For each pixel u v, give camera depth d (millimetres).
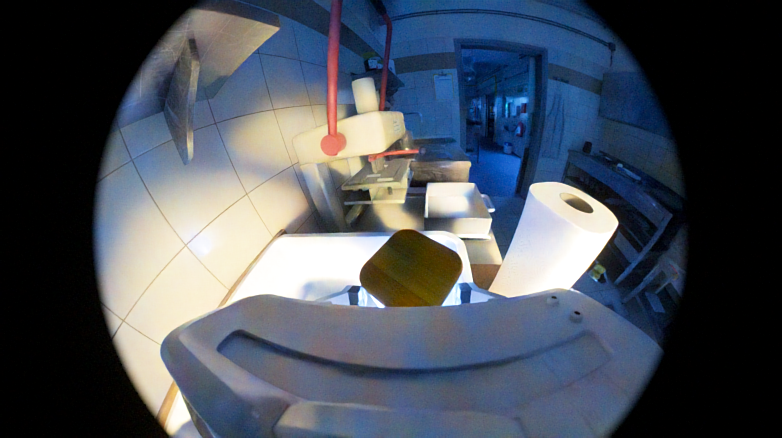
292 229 503
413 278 111
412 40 1101
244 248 328
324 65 509
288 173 466
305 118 494
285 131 420
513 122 3456
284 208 464
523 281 159
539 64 868
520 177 1949
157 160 103
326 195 533
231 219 290
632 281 561
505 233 1550
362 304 116
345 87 709
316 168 470
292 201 496
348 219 776
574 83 769
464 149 1825
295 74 385
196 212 202
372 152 409
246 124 284
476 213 646
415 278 111
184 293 165
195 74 61
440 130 1756
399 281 111
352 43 667
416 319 61
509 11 562
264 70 271
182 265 169
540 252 128
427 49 1145
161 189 122
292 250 304
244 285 203
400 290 107
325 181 515
